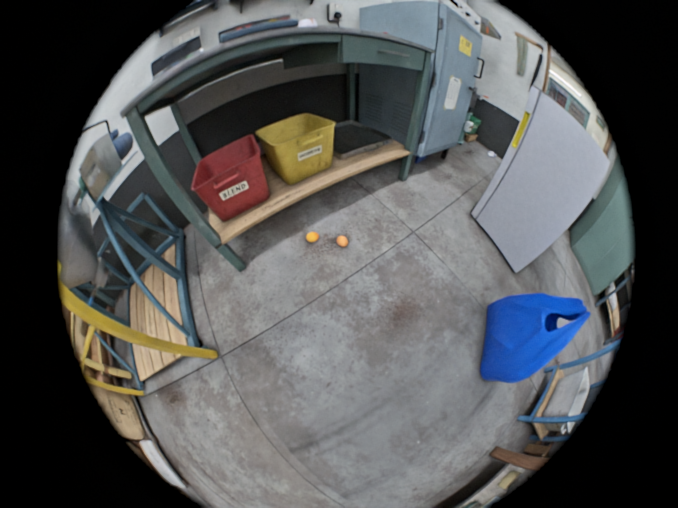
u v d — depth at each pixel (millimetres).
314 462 336
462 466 234
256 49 197
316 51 359
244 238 851
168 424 260
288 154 581
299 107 882
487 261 755
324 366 558
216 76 402
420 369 536
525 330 336
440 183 1062
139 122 122
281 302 683
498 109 1077
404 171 986
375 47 320
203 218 475
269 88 675
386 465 321
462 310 640
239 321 634
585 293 508
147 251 443
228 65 350
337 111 1049
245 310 660
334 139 931
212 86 461
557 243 807
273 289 711
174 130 485
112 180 150
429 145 881
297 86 755
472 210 940
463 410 415
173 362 485
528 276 690
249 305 672
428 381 508
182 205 376
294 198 670
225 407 430
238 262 704
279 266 766
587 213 535
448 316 633
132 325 481
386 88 770
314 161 688
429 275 731
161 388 383
